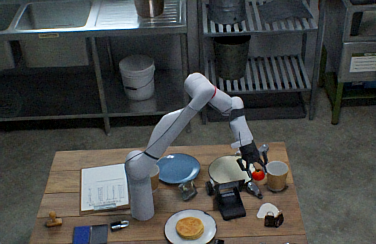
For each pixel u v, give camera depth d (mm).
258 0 4204
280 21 3860
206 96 2113
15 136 4224
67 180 2656
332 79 4384
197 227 2333
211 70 4302
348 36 3724
